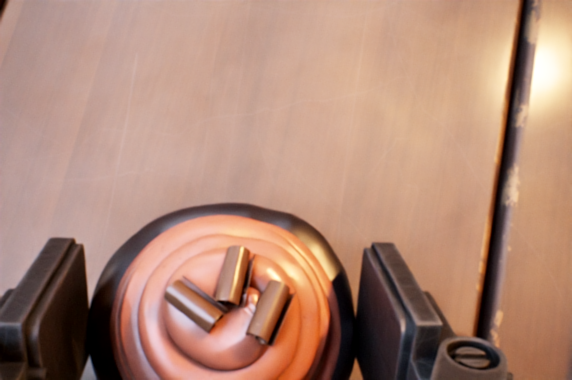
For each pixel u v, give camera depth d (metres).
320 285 0.143
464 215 0.202
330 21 0.213
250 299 0.126
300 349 0.132
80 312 0.139
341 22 0.214
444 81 0.213
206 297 0.126
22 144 0.189
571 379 0.193
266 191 0.195
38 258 0.128
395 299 0.123
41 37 0.199
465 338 0.113
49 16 0.201
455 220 0.201
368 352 0.141
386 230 0.197
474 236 0.200
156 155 0.194
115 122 0.195
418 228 0.199
